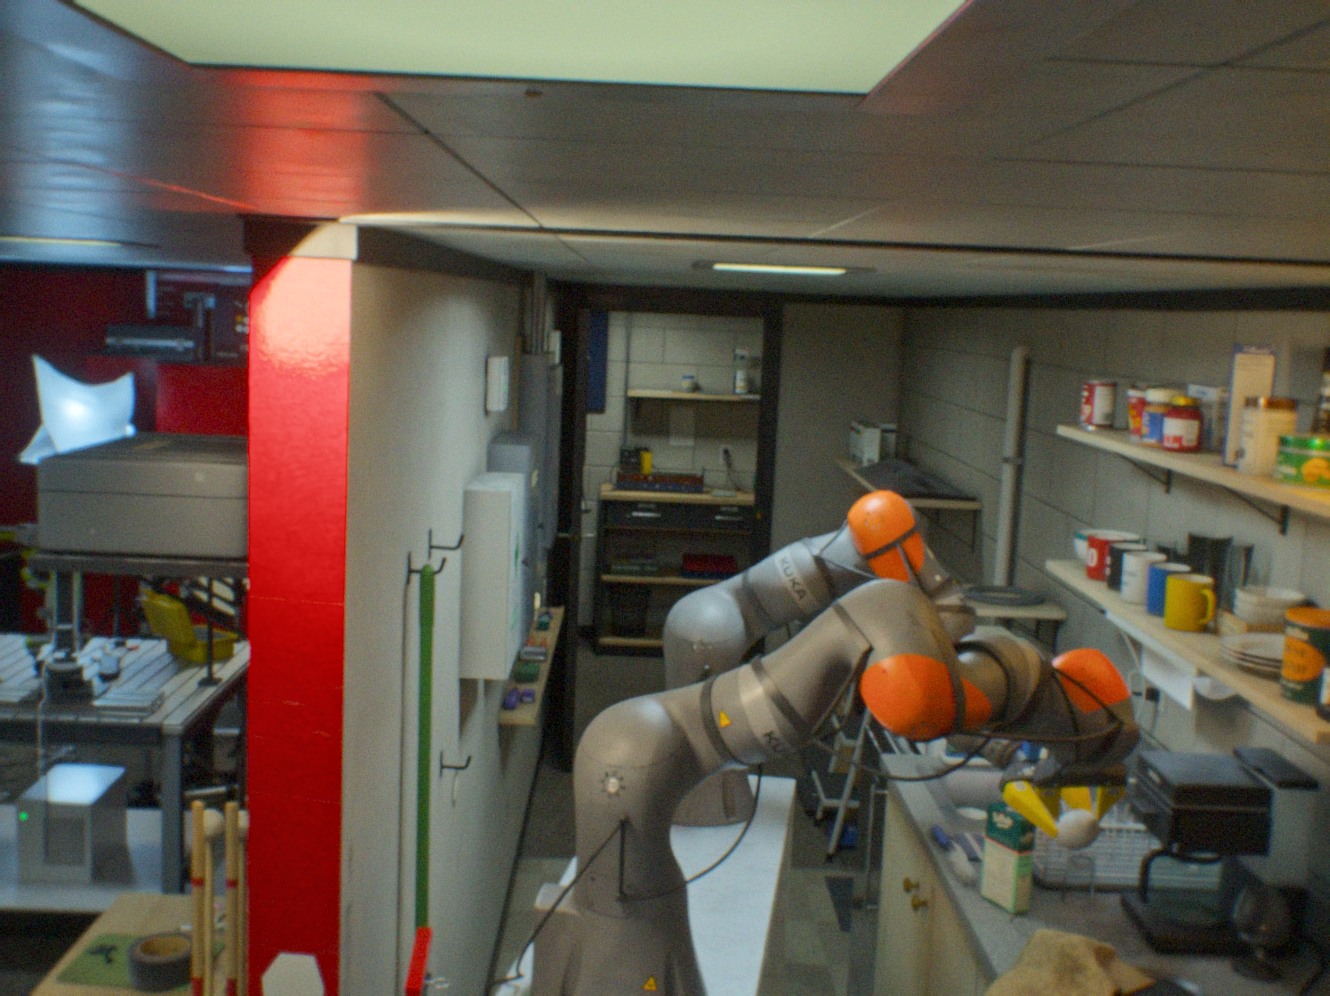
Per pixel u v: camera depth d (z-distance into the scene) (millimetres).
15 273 7481
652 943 2045
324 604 1803
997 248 1685
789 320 6673
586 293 6635
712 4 390
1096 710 2111
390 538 2121
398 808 2305
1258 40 427
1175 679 2864
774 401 6707
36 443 6609
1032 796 2487
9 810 4716
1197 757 2551
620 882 2008
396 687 2234
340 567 1797
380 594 2056
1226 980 2352
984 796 3383
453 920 3152
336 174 1060
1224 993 2305
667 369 8315
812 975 4313
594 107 637
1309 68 470
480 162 919
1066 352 4137
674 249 2184
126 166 1074
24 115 766
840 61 470
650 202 1210
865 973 3808
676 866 2066
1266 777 2443
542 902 2103
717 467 8394
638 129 710
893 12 390
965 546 5287
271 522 1789
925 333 6193
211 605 4242
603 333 8251
